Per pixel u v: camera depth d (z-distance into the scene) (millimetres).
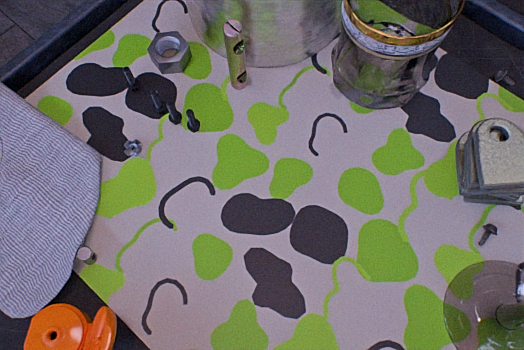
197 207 386
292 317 354
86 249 363
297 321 353
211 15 392
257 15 372
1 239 382
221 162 400
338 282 361
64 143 396
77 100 426
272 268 367
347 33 353
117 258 374
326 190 388
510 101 410
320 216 380
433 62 426
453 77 420
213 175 396
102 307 332
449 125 404
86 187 390
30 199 384
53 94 429
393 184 388
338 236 374
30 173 391
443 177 388
